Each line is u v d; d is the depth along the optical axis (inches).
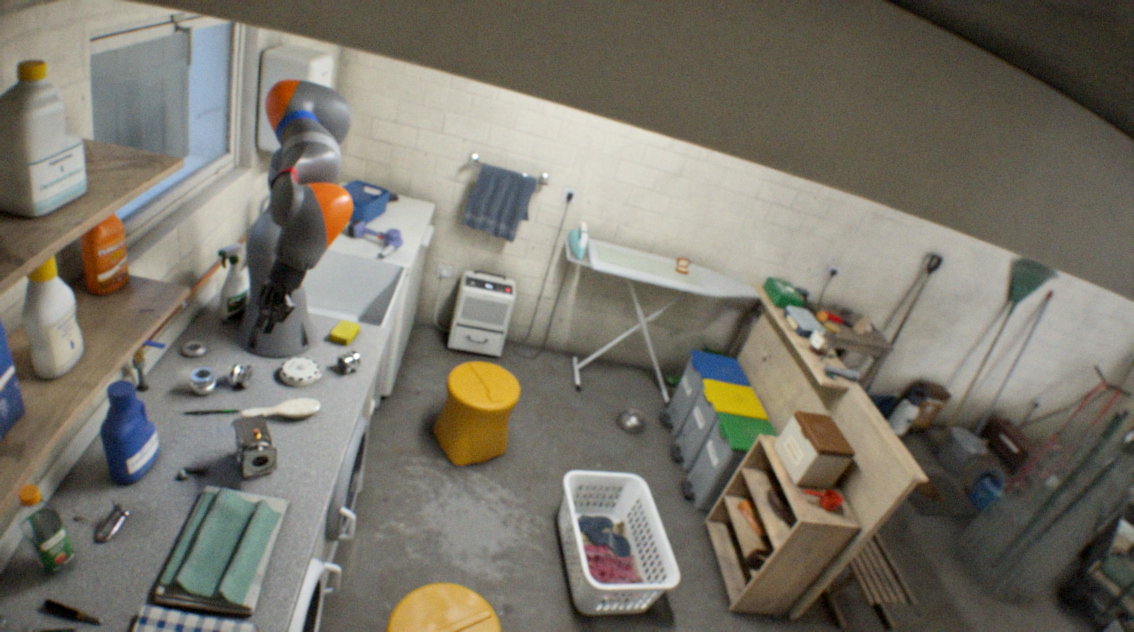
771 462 97.01
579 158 125.70
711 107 32.74
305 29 28.77
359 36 29.25
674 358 158.06
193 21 56.92
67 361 36.12
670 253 140.18
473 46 30.04
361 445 84.16
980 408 179.58
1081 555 140.72
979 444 159.62
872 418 91.80
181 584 41.25
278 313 48.88
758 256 142.47
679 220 135.57
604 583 94.38
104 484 47.48
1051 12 17.68
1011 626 112.46
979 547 123.54
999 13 21.73
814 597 97.67
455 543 94.87
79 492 45.86
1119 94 24.33
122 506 46.45
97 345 39.56
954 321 158.67
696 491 119.31
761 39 30.83
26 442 30.94
